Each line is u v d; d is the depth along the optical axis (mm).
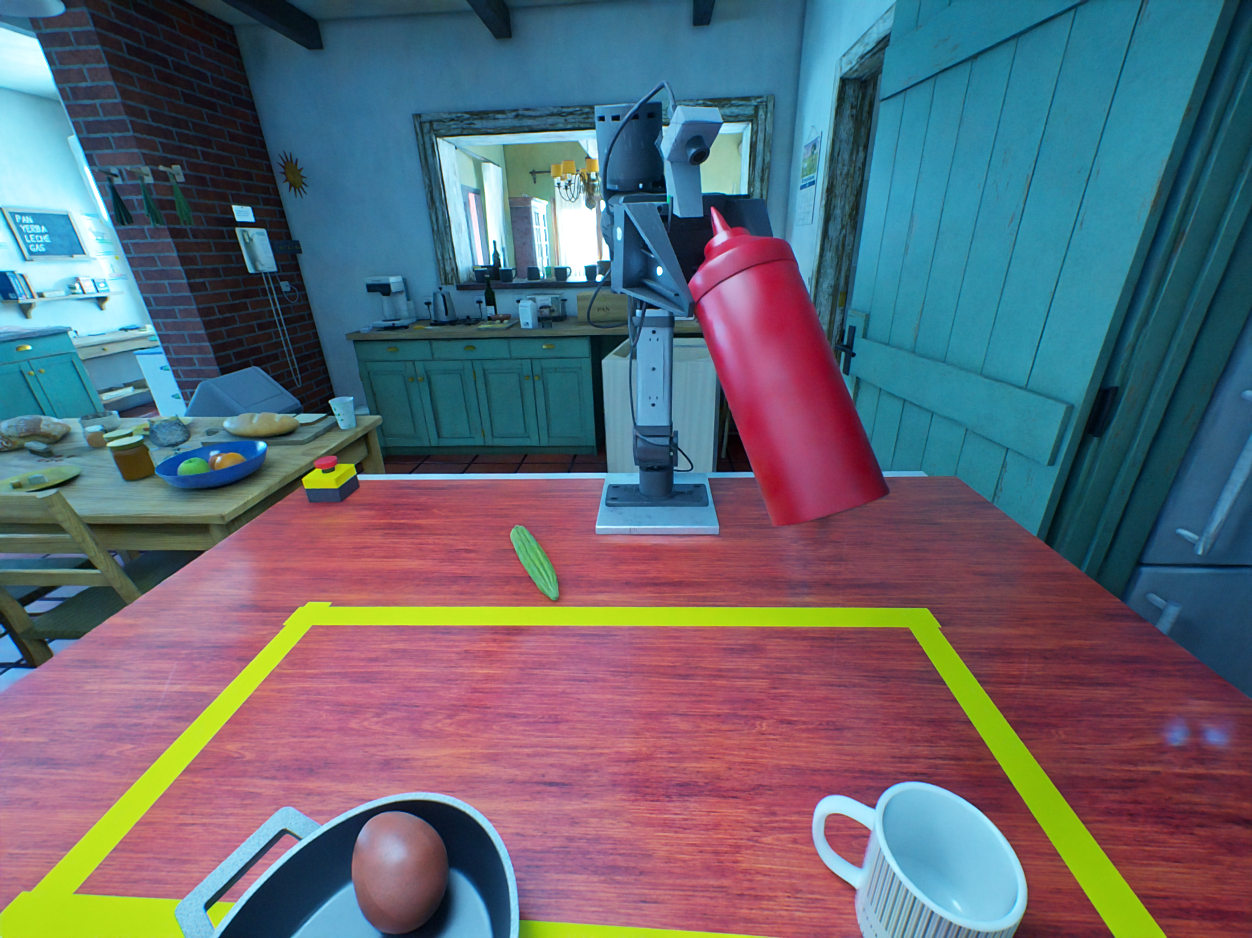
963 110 1177
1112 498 987
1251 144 759
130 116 2466
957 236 1217
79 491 1425
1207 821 410
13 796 460
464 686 556
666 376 815
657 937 351
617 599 684
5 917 376
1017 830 407
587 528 859
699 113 361
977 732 486
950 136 1222
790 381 309
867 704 519
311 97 3185
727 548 789
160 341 2892
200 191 2834
